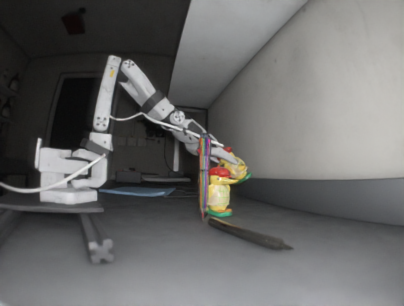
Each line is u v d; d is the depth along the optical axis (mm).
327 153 232
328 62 216
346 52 175
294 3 238
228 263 112
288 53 316
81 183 206
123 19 1187
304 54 270
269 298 64
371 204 133
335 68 204
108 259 97
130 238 151
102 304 51
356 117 176
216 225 194
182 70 556
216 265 110
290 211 265
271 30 339
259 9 278
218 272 99
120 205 300
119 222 197
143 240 151
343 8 150
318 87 247
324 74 229
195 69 550
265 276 88
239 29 352
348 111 190
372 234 100
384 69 118
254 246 141
